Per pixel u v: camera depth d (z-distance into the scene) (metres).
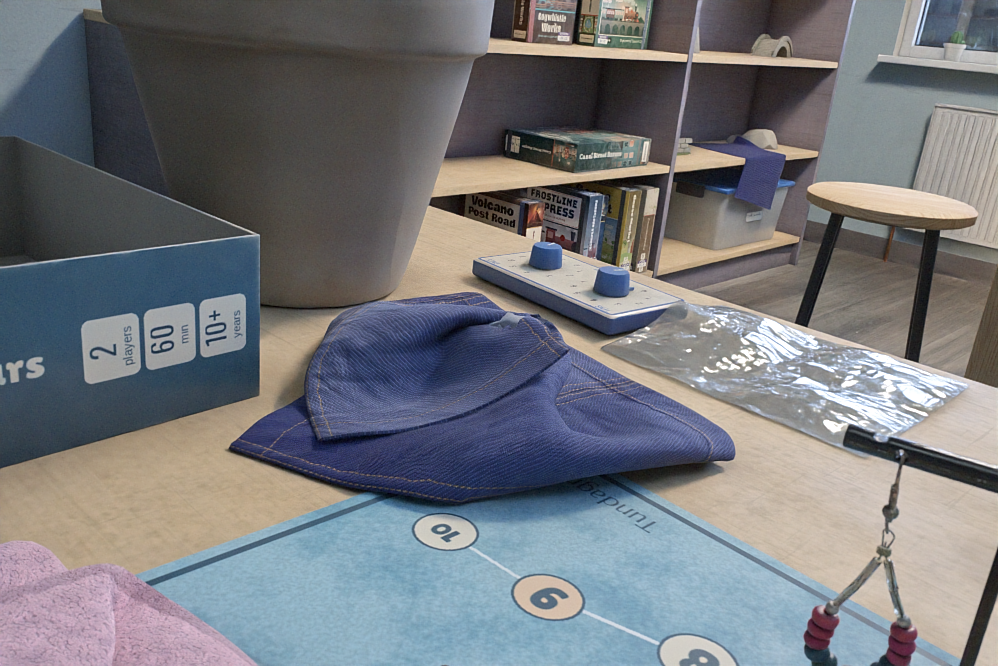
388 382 0.446
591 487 0.394
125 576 0.260
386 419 0.421
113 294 0.382
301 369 0.492
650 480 0.410
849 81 4.163
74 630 0.229
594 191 2.989
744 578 0.340
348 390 0.441
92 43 1.889
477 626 0.299
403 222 0.589
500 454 0.369
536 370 0.418
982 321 1.559
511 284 0.652
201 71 0.500
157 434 0.408
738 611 0.320
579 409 0.468
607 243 2.994
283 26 0.475
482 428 0.385
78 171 0.545
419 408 0.430
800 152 3.680
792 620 0.318
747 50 3.771
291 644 0.283
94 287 0.375
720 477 0.419
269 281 0.568
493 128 2.845
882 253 4.194
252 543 0.331
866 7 4.053
